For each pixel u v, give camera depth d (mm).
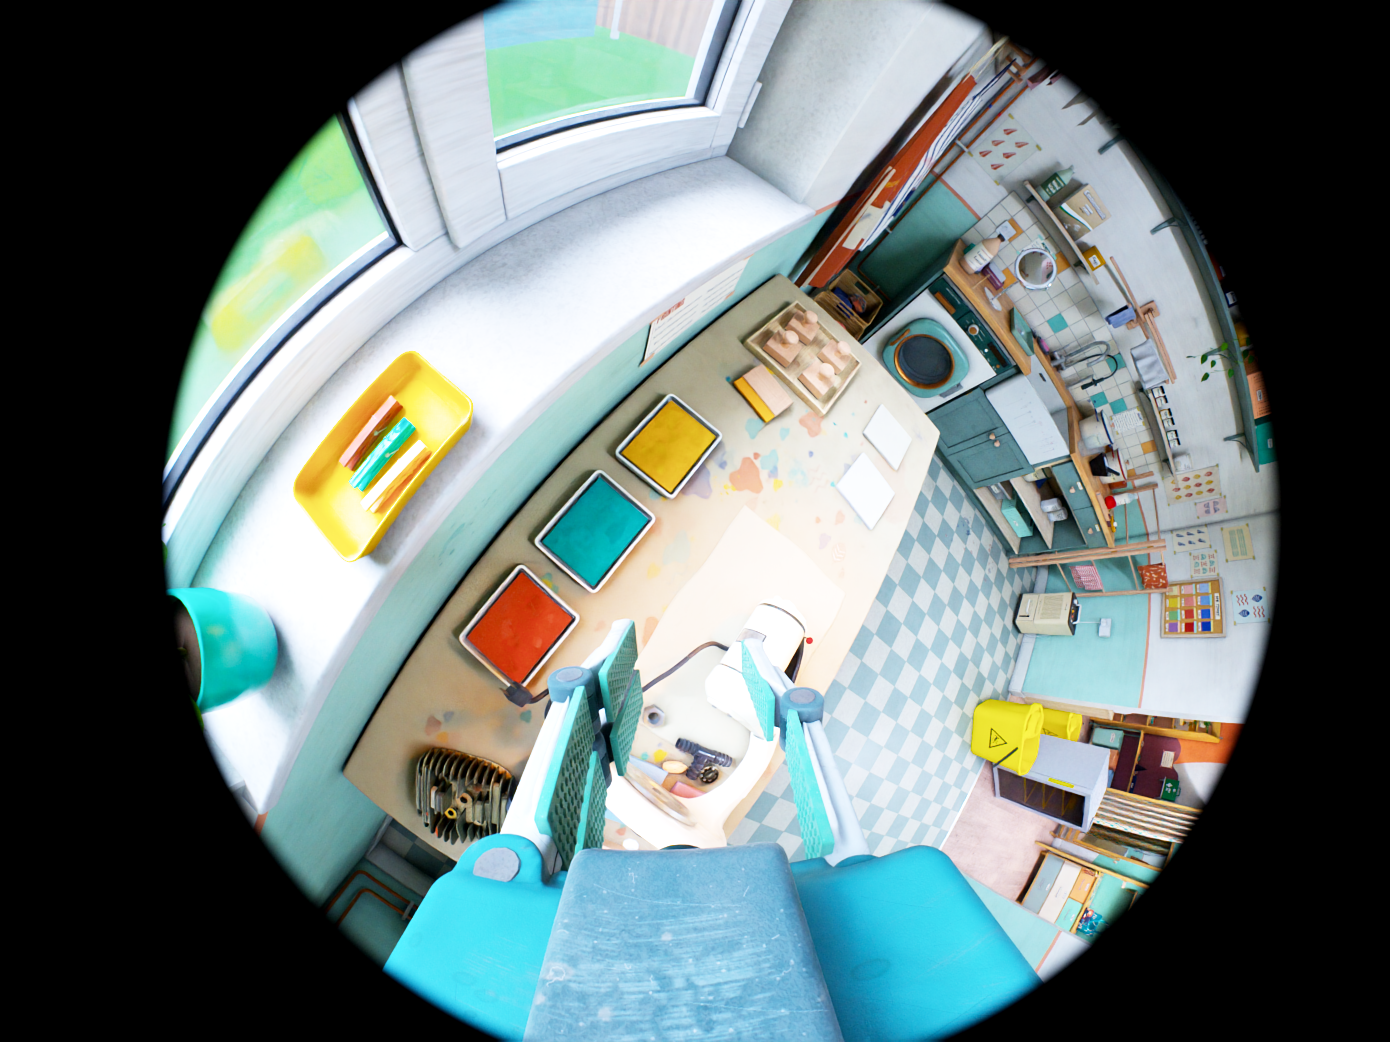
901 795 1591
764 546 582
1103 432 1287
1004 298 1338
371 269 180
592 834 87
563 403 379
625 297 315
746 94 294
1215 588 928
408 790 316
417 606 336
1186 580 1153
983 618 2060
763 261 588
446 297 249
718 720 503
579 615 466
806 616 587
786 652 451
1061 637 1933
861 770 1529
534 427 355
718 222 384
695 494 558
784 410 649
